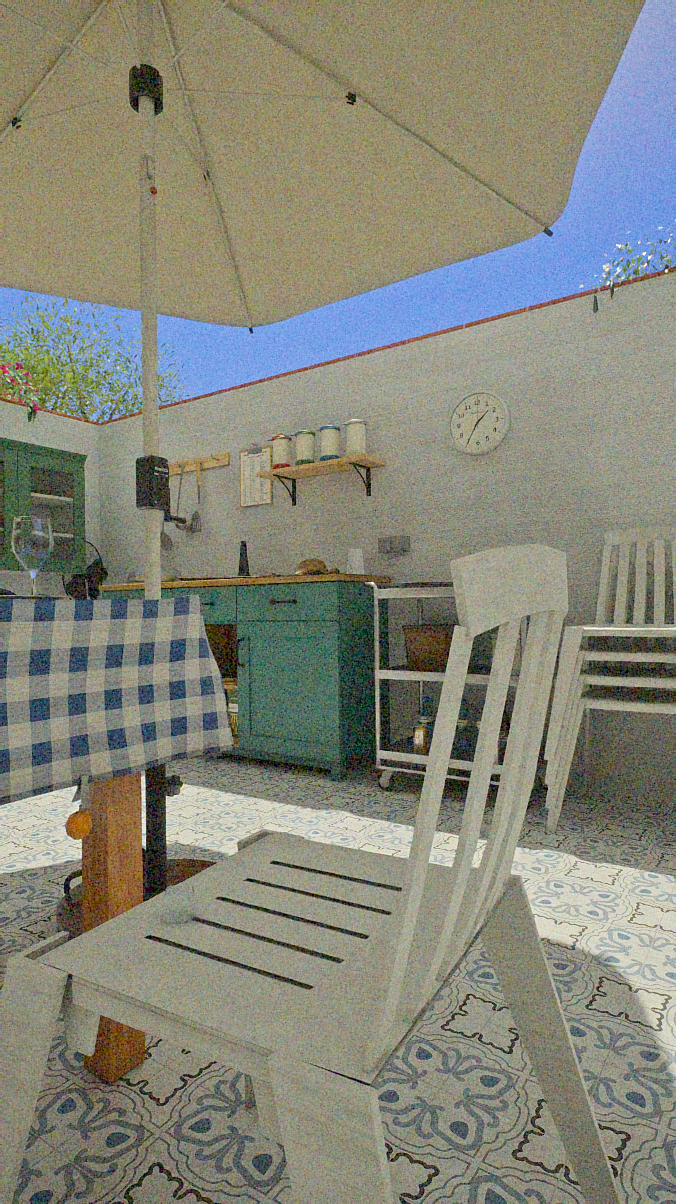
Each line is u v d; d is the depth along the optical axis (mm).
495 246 2323
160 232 2421
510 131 1843
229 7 1740
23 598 936
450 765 2530
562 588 587
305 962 599
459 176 2101
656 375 2547
